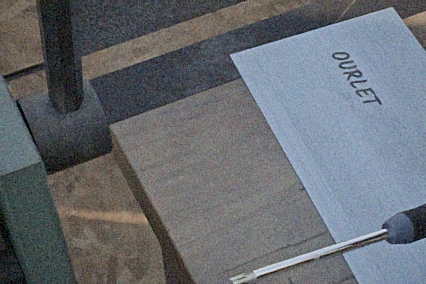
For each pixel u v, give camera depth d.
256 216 0.714
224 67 0.806
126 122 0.775
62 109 0.549
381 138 0.752
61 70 0.512
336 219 0.708
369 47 0.812
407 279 0.674
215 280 0.682
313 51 0.812
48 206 0.542
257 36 0.826
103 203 1.798
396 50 0.809
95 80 0.804
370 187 0.724
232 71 0.803
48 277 0.572
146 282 1.690
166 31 2.067
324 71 0.798
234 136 0.761
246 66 0.805
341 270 0.682
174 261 0.720
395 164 0.736
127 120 0.776
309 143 0.752
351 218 0.708
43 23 0.479
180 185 0.734
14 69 2.019
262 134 0.761
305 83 0.791
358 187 0.725
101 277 1.701
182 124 0.771
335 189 0.724
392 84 0.786
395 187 0.723
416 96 0.777
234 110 0.777
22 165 0.522
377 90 0.783
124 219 1.774
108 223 1.770
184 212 0.719
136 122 0.774
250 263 0.689
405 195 0.718
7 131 0.537
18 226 0.542
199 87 0.794
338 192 0.723
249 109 0.777
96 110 0.555
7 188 0.525
